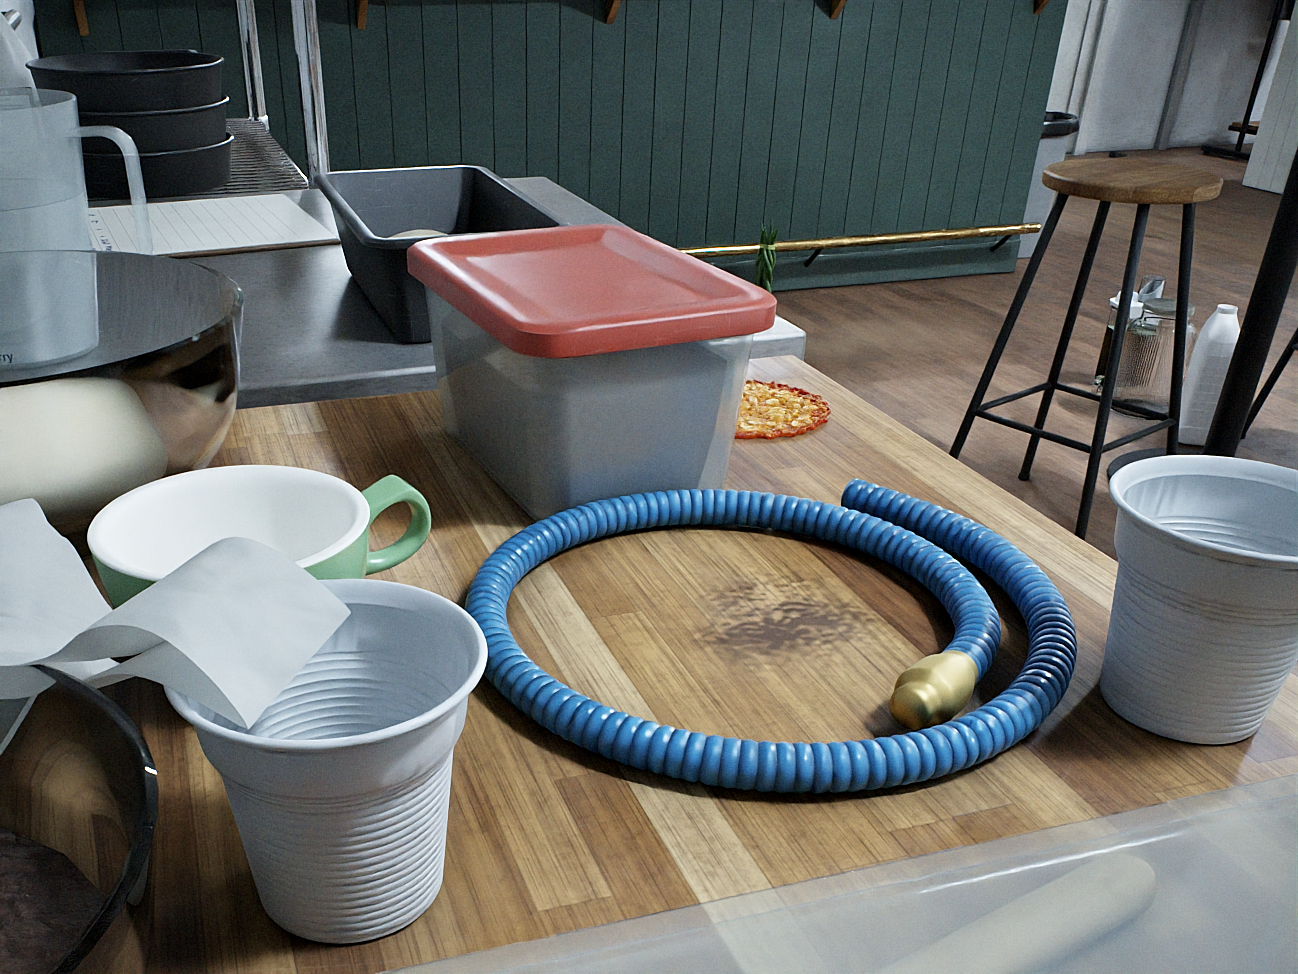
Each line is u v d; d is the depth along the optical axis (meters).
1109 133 6.951
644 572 0.511
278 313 0.845
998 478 2.926
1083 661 0.451
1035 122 4.347
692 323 0.503
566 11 3.703
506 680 0.416
